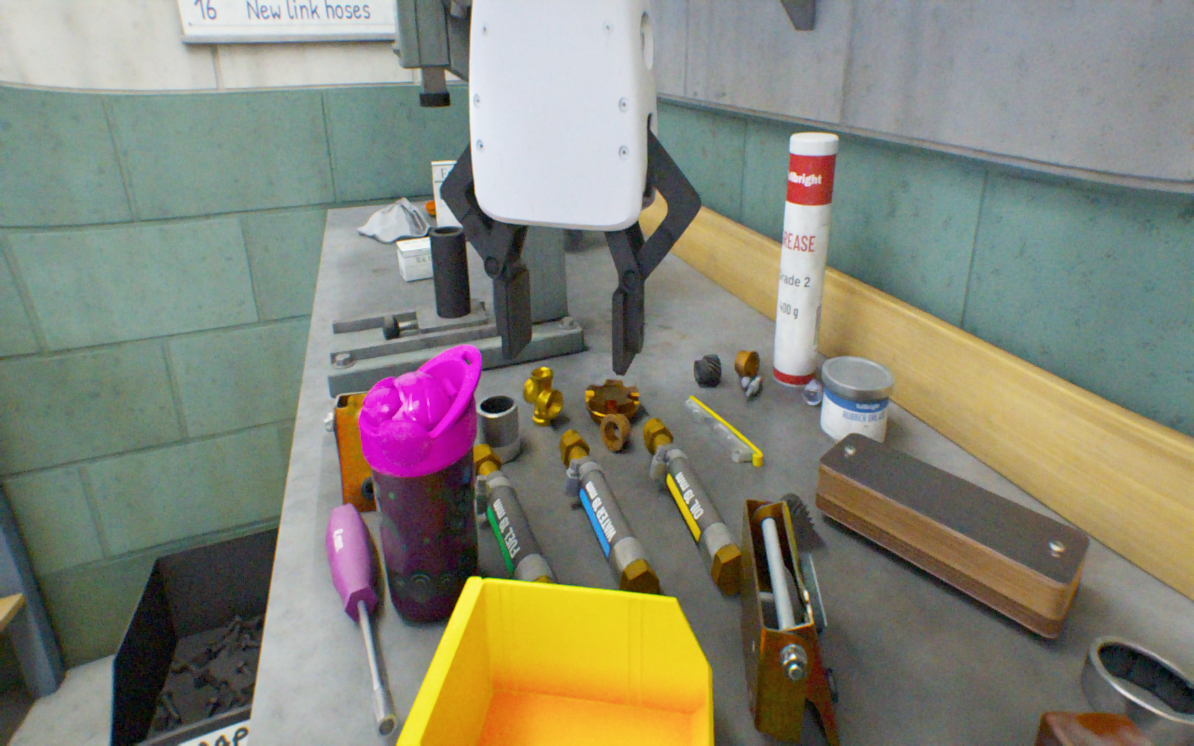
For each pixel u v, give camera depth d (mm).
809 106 885
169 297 1593
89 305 1541
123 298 1560
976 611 493
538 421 723
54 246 1490
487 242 377
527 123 332
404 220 1384
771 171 983
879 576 524
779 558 436
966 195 668
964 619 486
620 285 359
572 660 417
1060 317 589
